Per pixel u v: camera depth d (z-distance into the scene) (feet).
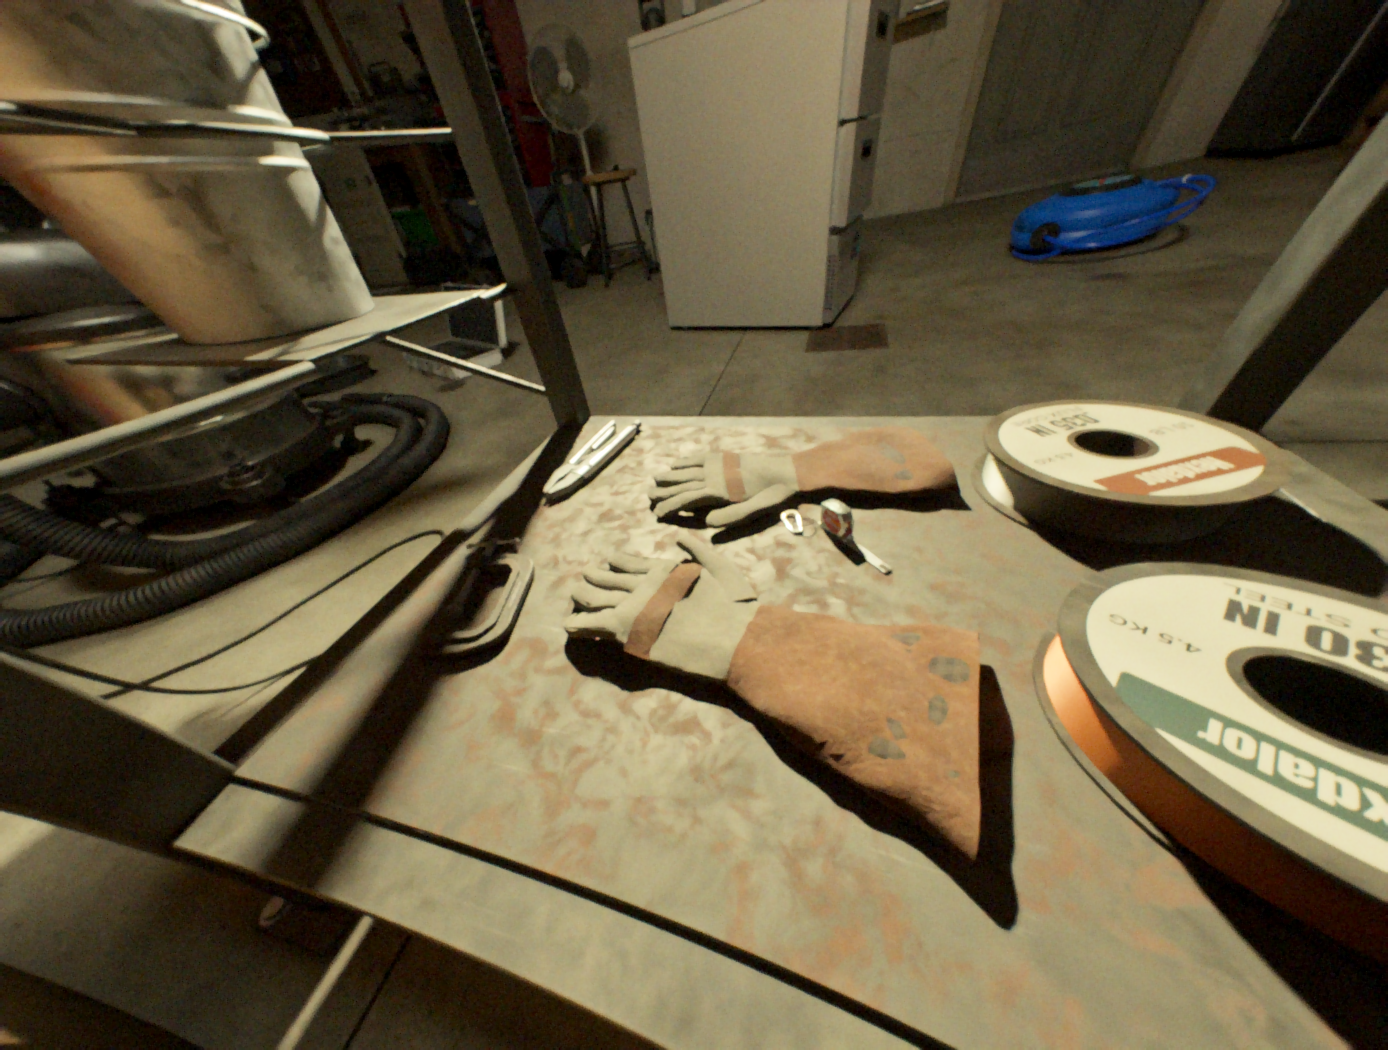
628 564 1.552
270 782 1.176
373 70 12.932
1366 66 7.587
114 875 1.738
